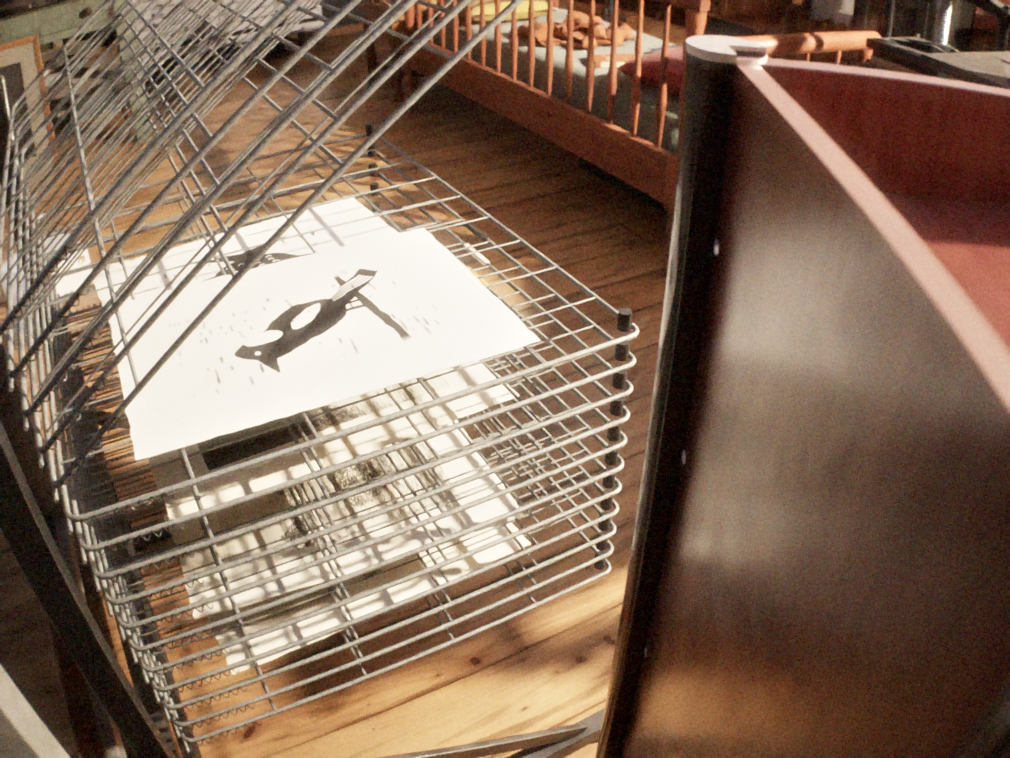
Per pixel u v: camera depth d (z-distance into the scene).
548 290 0.932
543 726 1.181
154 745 0.689
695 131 0.391
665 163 2.177
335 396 0.711
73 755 0.926
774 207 0.315
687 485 0.481
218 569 0.677
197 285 0.877
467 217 2.660
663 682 0.526
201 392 0.715
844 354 0.244
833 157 0.263
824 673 0.243
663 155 2.174
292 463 0.791
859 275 0.231
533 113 2.693
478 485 0.964
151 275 0.905
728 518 0.382
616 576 1.434
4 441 0.488
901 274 0.202
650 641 0.588
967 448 0.165
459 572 0.940
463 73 3.044
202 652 0.718
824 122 0.382
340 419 0.848
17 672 1.029
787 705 0.276
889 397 0.210
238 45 0.756
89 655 0.598
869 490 0.221
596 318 2.147
